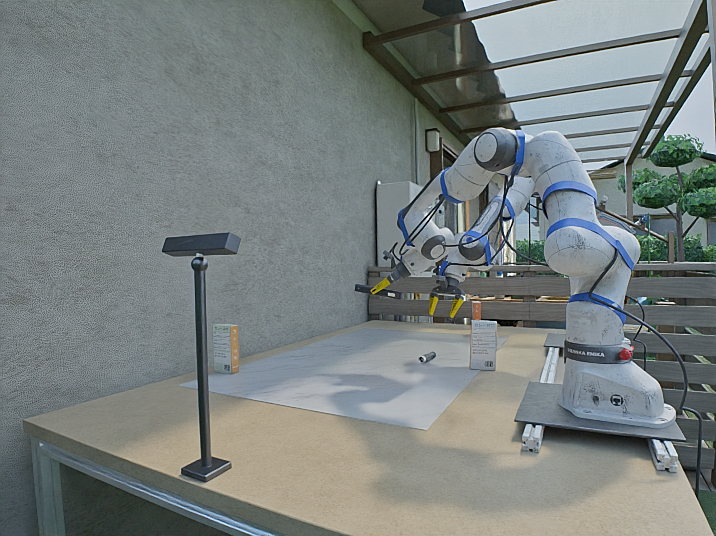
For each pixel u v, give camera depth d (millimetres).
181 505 702
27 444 1002
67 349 1098
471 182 1151
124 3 1232
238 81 1675
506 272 6446
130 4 1249
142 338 1300
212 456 740
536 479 663
